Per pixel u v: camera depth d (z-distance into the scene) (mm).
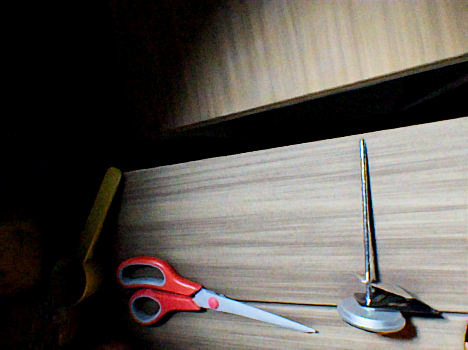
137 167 1146
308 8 286
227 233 262
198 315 282
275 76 304
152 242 295
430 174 198
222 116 332
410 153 201
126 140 1108
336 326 232
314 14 284
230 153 1147
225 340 273
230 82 324
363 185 206
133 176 297
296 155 232
